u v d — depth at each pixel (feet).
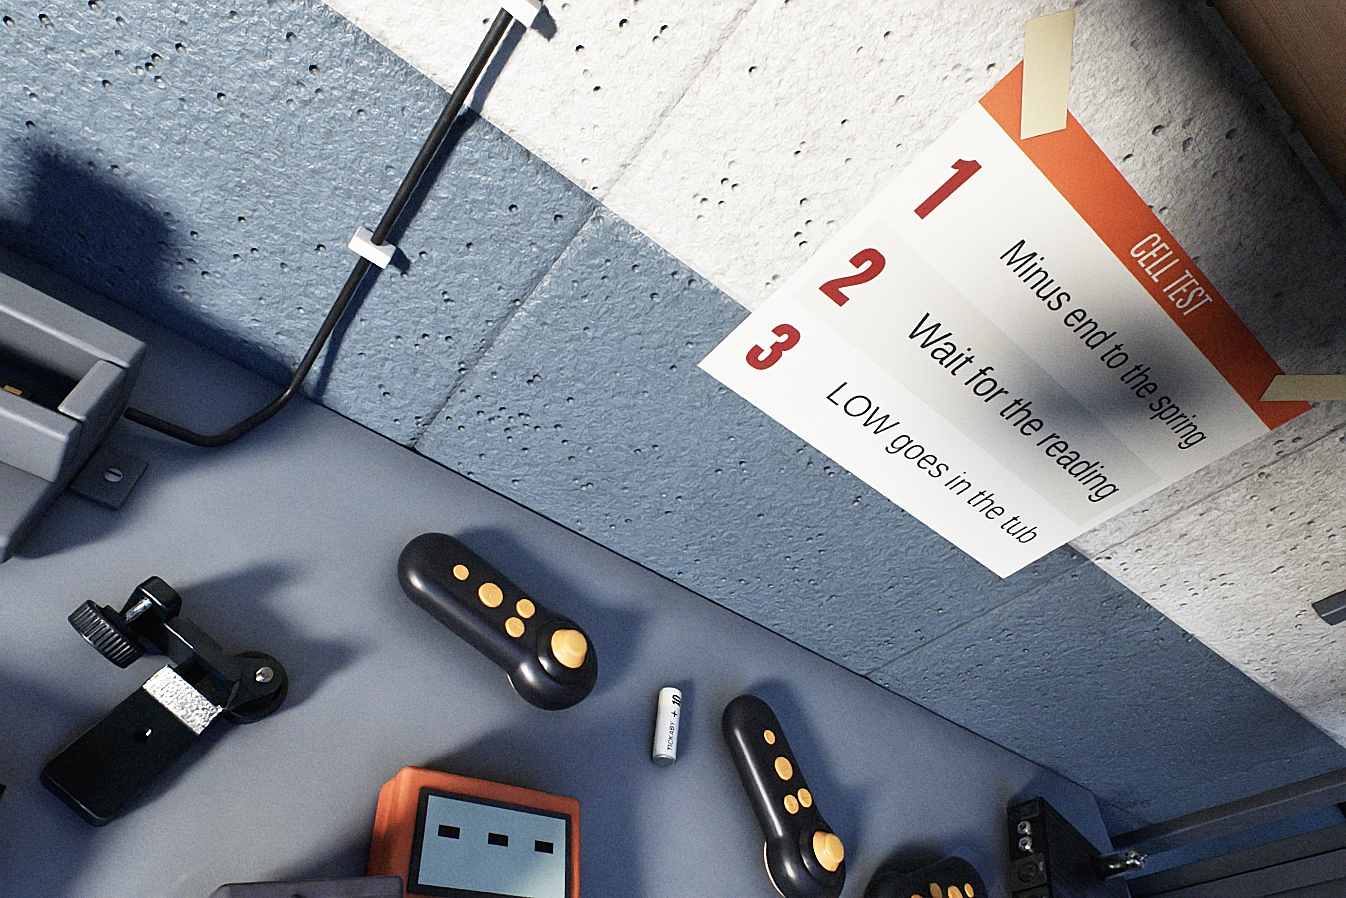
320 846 1.104
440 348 1.453
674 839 1.496
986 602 1.971
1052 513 1.713
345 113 1.152
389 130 1.168
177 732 1.040
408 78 1.119
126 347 1.136
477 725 1.368
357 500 1.475
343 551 1.394
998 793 2.333
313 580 1.326
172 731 1.037
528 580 1.633
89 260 1.339
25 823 0.917
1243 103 1.111
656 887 1.412
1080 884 2.079
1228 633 2.044
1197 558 1.829
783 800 1.607
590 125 1.158
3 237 1.311
